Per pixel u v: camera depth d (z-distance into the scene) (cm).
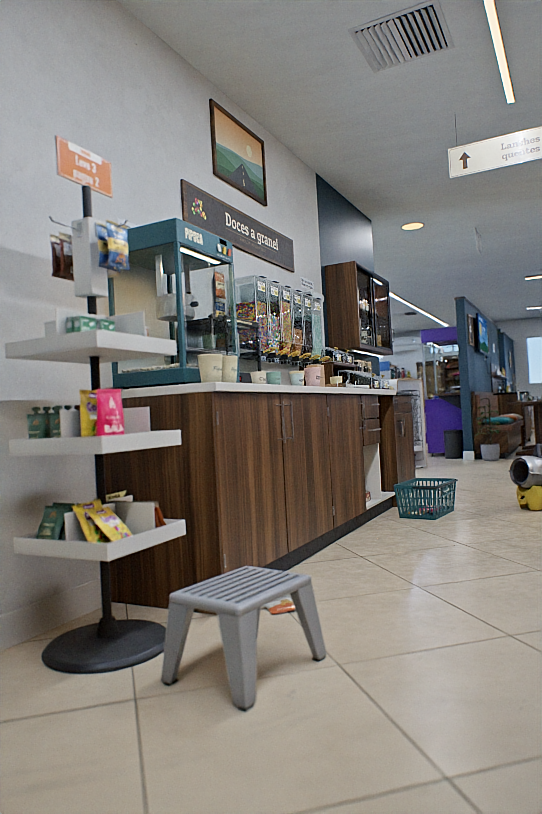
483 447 787.1
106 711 159.4
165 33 307.9
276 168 429.1
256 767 130.5
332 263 520.6
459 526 376.3
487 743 135.0
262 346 349.8
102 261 199.1
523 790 118.0
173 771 130.6
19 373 220.8
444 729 141.8
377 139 442.0
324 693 163.1
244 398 254.9
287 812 115.2
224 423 239.3
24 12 232.1
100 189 213.0
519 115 416.6
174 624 172.3
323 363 436.1
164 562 243.2
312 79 357.7
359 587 258.6
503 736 137.5
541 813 111.2
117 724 152.3
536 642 189.8
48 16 243.0
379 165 489.5
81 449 182.8
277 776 126.8
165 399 242.1
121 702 164.1
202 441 234.3
